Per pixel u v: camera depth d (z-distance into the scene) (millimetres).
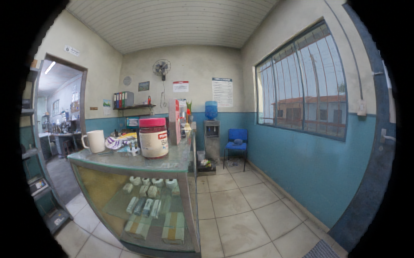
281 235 484
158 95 2033
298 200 758
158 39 1571
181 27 1336
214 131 2073
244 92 2255
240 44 1897
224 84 2179
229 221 793
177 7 844
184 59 1983
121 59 1697
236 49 2083
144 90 1957
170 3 738
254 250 425
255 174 1666
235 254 423
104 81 1333
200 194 1250
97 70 1065
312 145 714
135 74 1869
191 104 2032
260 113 1913
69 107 1513
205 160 1889
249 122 2128
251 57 1712
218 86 2169
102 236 306
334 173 419
